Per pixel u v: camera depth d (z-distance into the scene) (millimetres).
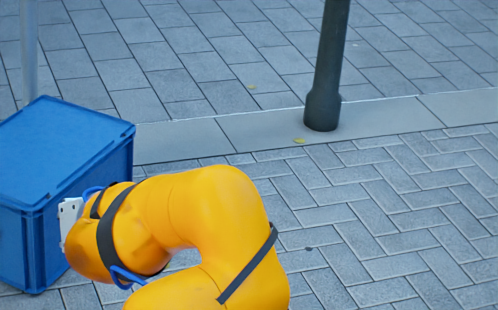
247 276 854
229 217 859
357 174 3530
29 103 3104
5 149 2862
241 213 863
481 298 2939
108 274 984
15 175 2742
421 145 3767
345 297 2895
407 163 3634
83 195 1121
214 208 859
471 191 3497
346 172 3535
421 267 3059
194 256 3009
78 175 2773
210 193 863
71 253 1029
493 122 4009
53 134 2965
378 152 3688
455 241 3203
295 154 3618
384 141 3767
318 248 3113
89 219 1045
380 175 3538
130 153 3068
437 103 4108
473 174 3605
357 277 2987
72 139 2949
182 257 2999
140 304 820
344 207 3329
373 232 3210
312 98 3749
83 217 1054
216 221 858
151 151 3544
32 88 3266
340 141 3747
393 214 3326
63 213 1193
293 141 3704
